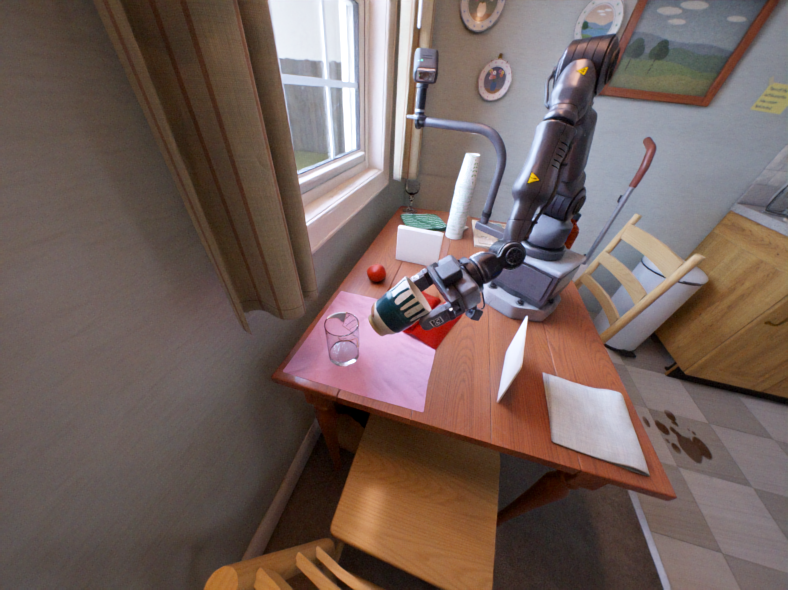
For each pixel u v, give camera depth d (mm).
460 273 416
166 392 416
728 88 1149
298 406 918
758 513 1043
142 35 241
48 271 260
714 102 1187
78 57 246
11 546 275
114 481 367
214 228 365
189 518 525
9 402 253
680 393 1480
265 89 289
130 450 380
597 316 1792
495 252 435
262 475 777
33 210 241
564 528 972
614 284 1838
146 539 437
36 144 234
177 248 382
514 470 1116
